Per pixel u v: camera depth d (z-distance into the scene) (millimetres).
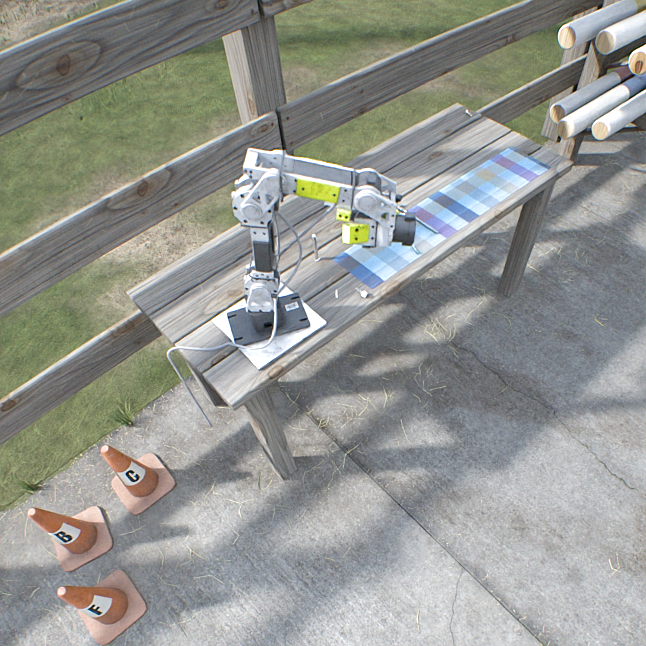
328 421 1876
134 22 967
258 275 1100
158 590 1595
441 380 1949
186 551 1654
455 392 1921
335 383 1957
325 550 1644
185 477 1784
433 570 1602
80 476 1797
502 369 1966
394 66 1533
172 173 1276
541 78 2147
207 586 1597
